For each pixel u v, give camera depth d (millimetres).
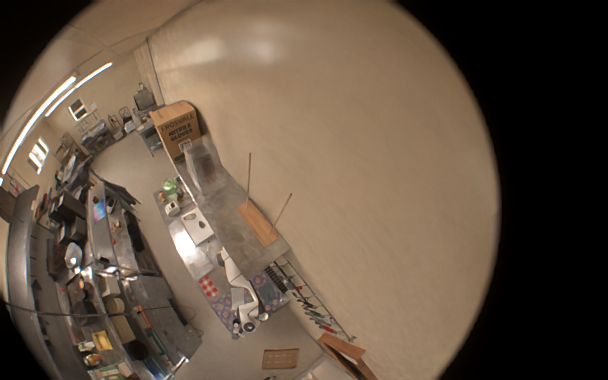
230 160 879
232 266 915
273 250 793
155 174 3384
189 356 1196
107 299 989
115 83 2824
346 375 937
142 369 693
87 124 3049
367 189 271
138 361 731
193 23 306
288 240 791
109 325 642
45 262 1135
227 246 800
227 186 970
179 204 2001
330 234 466
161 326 1279
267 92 353
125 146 3993
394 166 189
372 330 424
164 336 1207
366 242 336
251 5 147
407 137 139
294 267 925
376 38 67
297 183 487
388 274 290
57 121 1904
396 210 221
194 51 456
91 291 730
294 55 213
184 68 639
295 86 274
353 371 749
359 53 115
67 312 991
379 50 82
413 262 204
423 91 66
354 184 298
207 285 1552
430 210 143
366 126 201
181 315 1846
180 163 1063
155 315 1332
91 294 719
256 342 1914
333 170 334
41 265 985
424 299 167
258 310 797
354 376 671
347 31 94
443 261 119
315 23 119
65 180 2304
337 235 437
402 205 203
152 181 3287
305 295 1032
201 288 1536
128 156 3746
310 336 1921
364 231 329
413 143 134
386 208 244
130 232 2359
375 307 376
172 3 140
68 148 2704
